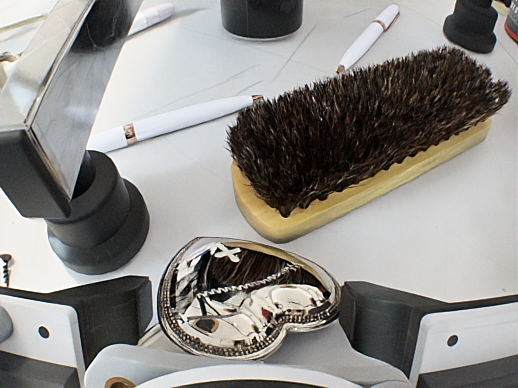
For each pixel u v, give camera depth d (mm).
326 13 325
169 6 313
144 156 220
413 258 177
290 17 272
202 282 138
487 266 172
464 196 199
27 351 70
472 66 207
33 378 62
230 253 158
